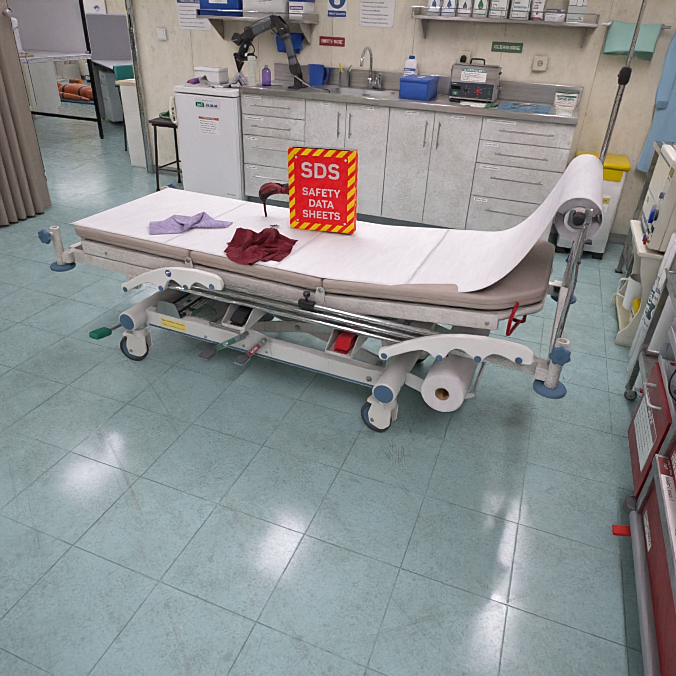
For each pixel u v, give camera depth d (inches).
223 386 88.05
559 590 58.58
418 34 148.05
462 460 75.44
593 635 54.43
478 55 145.20
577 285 128.25
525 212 138.71
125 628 53.05
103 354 94.67
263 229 78.00
